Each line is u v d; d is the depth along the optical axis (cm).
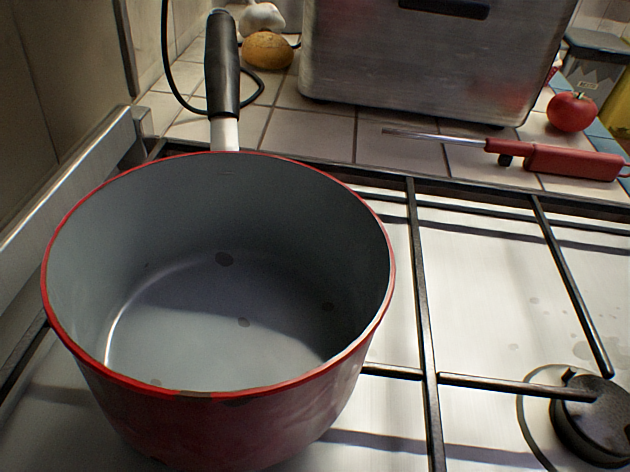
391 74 50.3
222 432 17.6
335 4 46.1
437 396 25.7
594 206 42.9
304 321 28.3
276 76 60.4
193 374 24.8
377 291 23.4
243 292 29.5
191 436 17.8
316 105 55.2
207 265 31.0
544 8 44.4
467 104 51.8
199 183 27.6
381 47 48.5
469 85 50.3
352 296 27.7
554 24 45.3
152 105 50.9
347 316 28.6
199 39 67.7
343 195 25.8
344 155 47.2
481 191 43.0
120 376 15.5
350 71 50.6
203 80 57.2
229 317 27.9
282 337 27.3
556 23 45.2
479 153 50.6
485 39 46.9
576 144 55.1
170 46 59.5
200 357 25.6
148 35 52.3
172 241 29.2
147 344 25.9
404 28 47.0
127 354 25.3
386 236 22.6
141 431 18.7
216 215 29.6
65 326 19.6
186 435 17.8
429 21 46.3
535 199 42.0
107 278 25.6
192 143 42.8
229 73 31.8
